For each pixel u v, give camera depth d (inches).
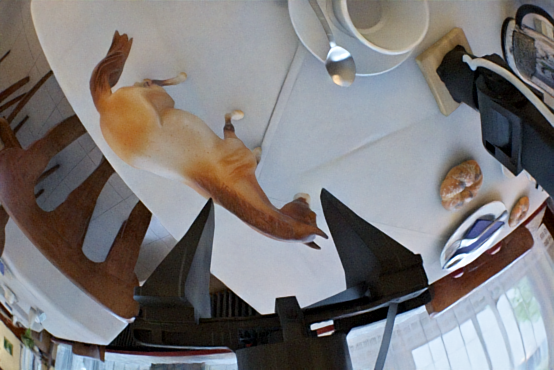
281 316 4.03
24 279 19.56
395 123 11.26
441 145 12.07
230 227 14.34
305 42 8.31
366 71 9.07
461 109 10.82
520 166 5.33
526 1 4.53
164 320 4.22
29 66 27.41
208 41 8.76
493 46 8.41
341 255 6.31
